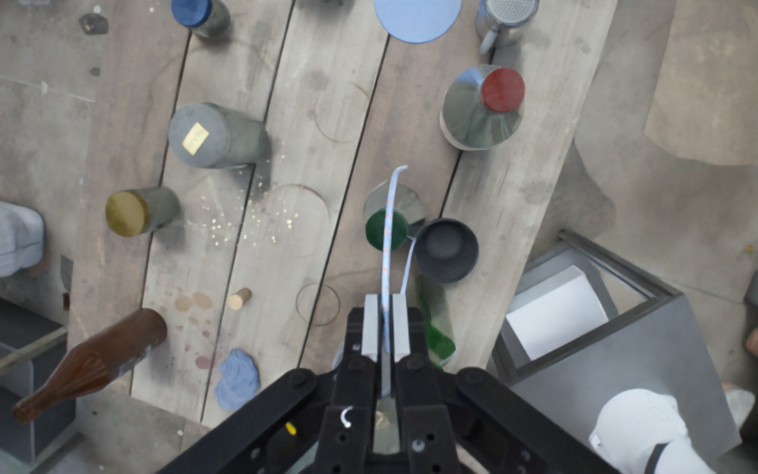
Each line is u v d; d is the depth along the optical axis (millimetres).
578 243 1272
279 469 127
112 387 772
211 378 744
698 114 1342
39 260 1679
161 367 751
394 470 107
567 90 595
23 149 1599
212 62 634
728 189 1384
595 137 1397
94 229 708
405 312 164
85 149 1573
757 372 1503
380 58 611
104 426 1835
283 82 630
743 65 1291
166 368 750
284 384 131
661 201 1416
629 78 1347
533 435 114
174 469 105
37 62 1520
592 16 571
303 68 623
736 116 1328
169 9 622
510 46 591
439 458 103
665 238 1440
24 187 1633
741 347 1490
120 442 1844
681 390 796
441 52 602
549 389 820
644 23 1306
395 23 596
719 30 1278
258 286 700
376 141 635
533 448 110
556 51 586
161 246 703
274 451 132
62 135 1571
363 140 637
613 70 1348
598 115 1382
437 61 605
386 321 174
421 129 626
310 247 678
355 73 618
